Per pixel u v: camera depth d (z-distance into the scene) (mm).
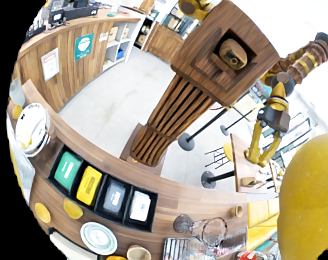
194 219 273
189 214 278
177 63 385
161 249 154
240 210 368
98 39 746
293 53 265
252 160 212
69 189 104
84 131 817
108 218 126
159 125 663
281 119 182
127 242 125
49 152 102
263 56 312
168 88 506
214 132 2269
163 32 2069
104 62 1244
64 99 651
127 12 1045
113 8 723
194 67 384
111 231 124
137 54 2213
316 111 2279
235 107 3727
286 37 1457
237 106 3686
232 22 257
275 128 222
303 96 2986
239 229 313
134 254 103
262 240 353
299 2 362
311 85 1796
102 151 240
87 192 132
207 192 370
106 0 792
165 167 1235
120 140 1072
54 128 139
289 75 196
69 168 128
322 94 1390
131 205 198
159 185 292
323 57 123
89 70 920
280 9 837
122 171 249
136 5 1626
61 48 320
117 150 989
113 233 123
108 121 1081
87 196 127
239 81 395
